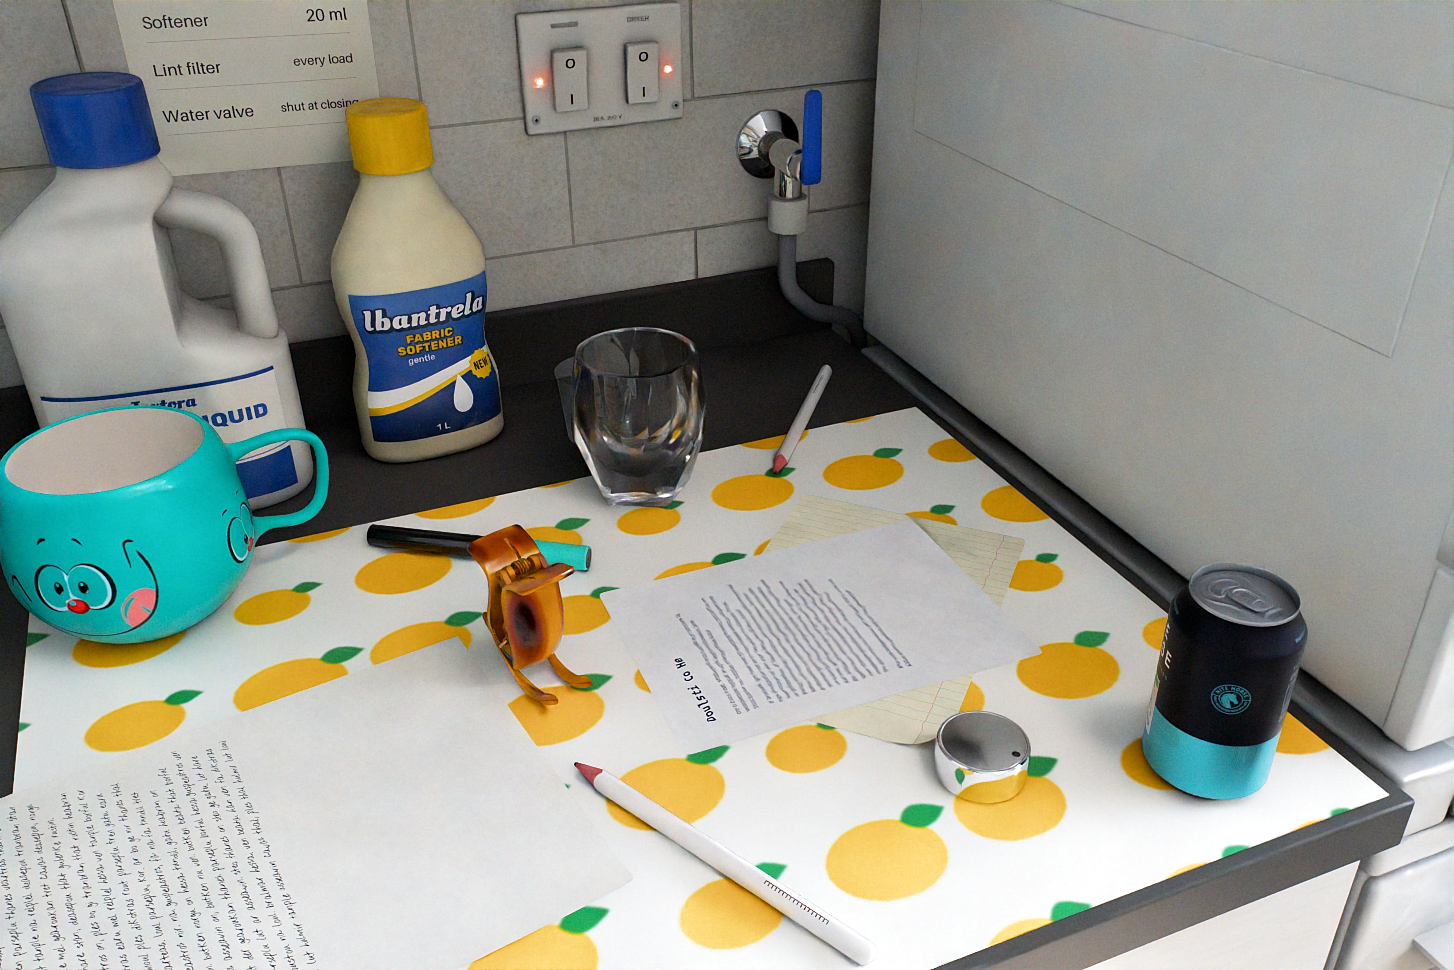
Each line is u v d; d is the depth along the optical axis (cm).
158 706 65.5
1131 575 75.5
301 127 84.2
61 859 56.6
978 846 56.9
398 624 71.3
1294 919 63.8
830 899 54.4
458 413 86.9
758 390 97.1
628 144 93.9
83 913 54.1
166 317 73.9
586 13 87.4
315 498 75.3
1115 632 70.4
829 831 57.7
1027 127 78.0
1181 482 71.7
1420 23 52.5
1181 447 71.1
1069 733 63.3
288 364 80.3
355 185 87.5
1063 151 75.2
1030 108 77.3
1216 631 54.8
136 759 62.1
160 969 51.6
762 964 51.5
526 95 88.4
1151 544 75.3
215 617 72.0
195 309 79.6
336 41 82.6
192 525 65.7
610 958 51.8
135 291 72.6
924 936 52.7
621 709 65.0
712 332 102.6
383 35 83.7
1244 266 63.8
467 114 88.2
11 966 51.8
